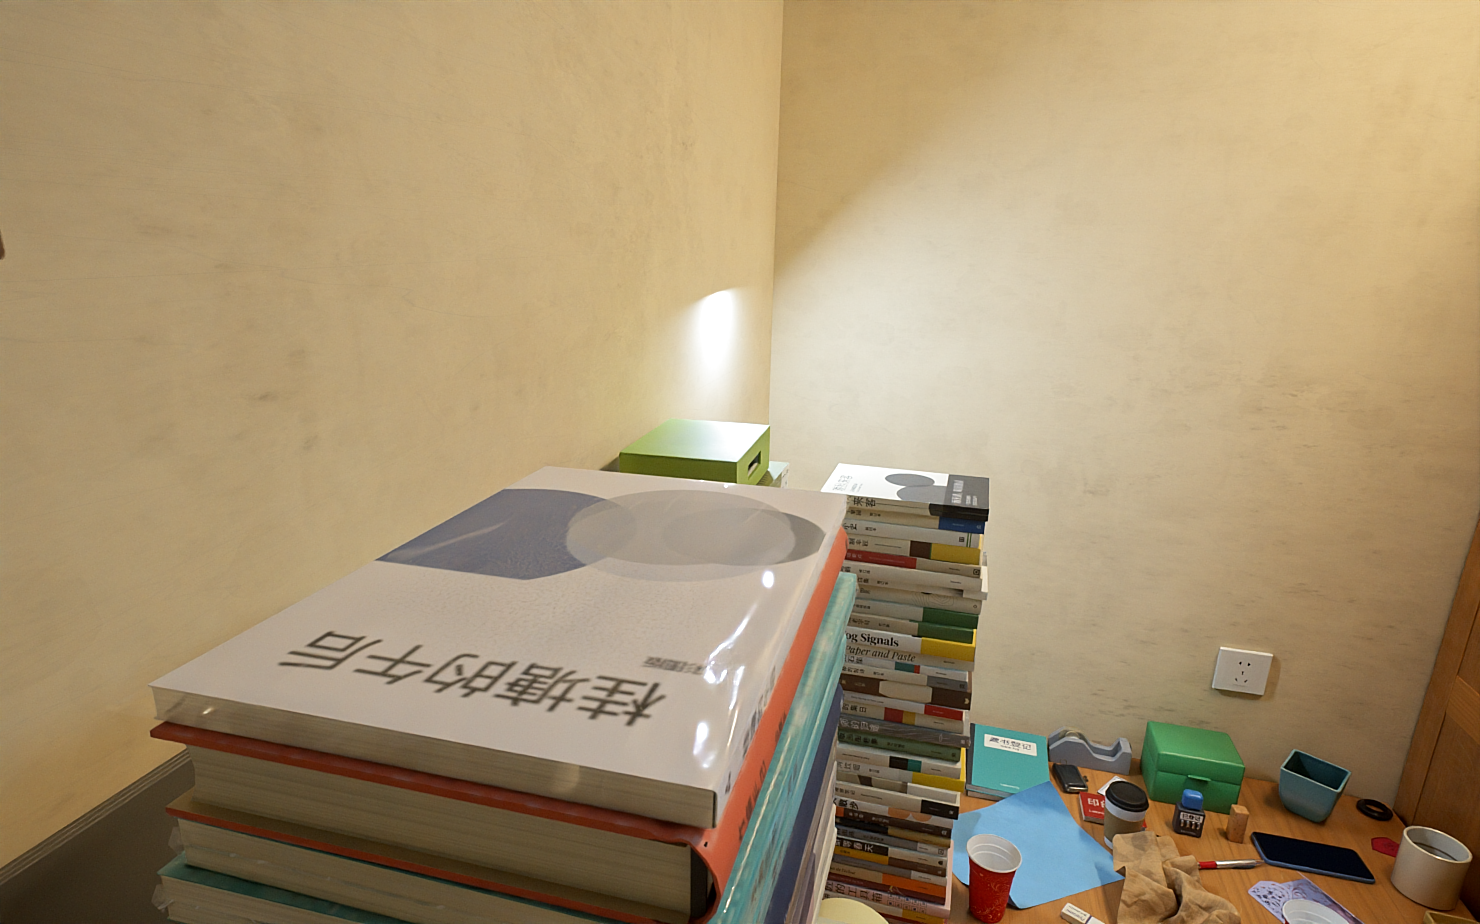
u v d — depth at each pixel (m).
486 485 0.681
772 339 1.639
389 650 0.220
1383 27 1.255
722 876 0.171
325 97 0.476
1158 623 1.586
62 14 0.341
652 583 0.265
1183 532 1.528
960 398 1.571
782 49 1.488
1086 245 1.441
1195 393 1.459
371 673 0.208
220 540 0.436
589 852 0.180
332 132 0.484
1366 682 1.514
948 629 1.066
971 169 1.457
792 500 0.351
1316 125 1.308
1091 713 1.672
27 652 0.350
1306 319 1.383
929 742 1.127
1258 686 1.559
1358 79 1.279
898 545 1.061
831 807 0.383
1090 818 1.474
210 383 0.421
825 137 1.509
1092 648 1.634
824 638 0.306
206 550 0.429
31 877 0.350
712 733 0.186
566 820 0.175
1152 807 1.519
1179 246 1.403
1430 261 1.317
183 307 0.403
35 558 0.349
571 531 0.310
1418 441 1.388
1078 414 1.521
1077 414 1.521
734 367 1.393
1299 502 1.462
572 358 0.810
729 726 0.189
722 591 0.260
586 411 0.852
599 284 0.852
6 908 0.342
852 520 1.069
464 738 0.182
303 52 0.458
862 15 1.438
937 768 1.124
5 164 0.326
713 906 0.173
